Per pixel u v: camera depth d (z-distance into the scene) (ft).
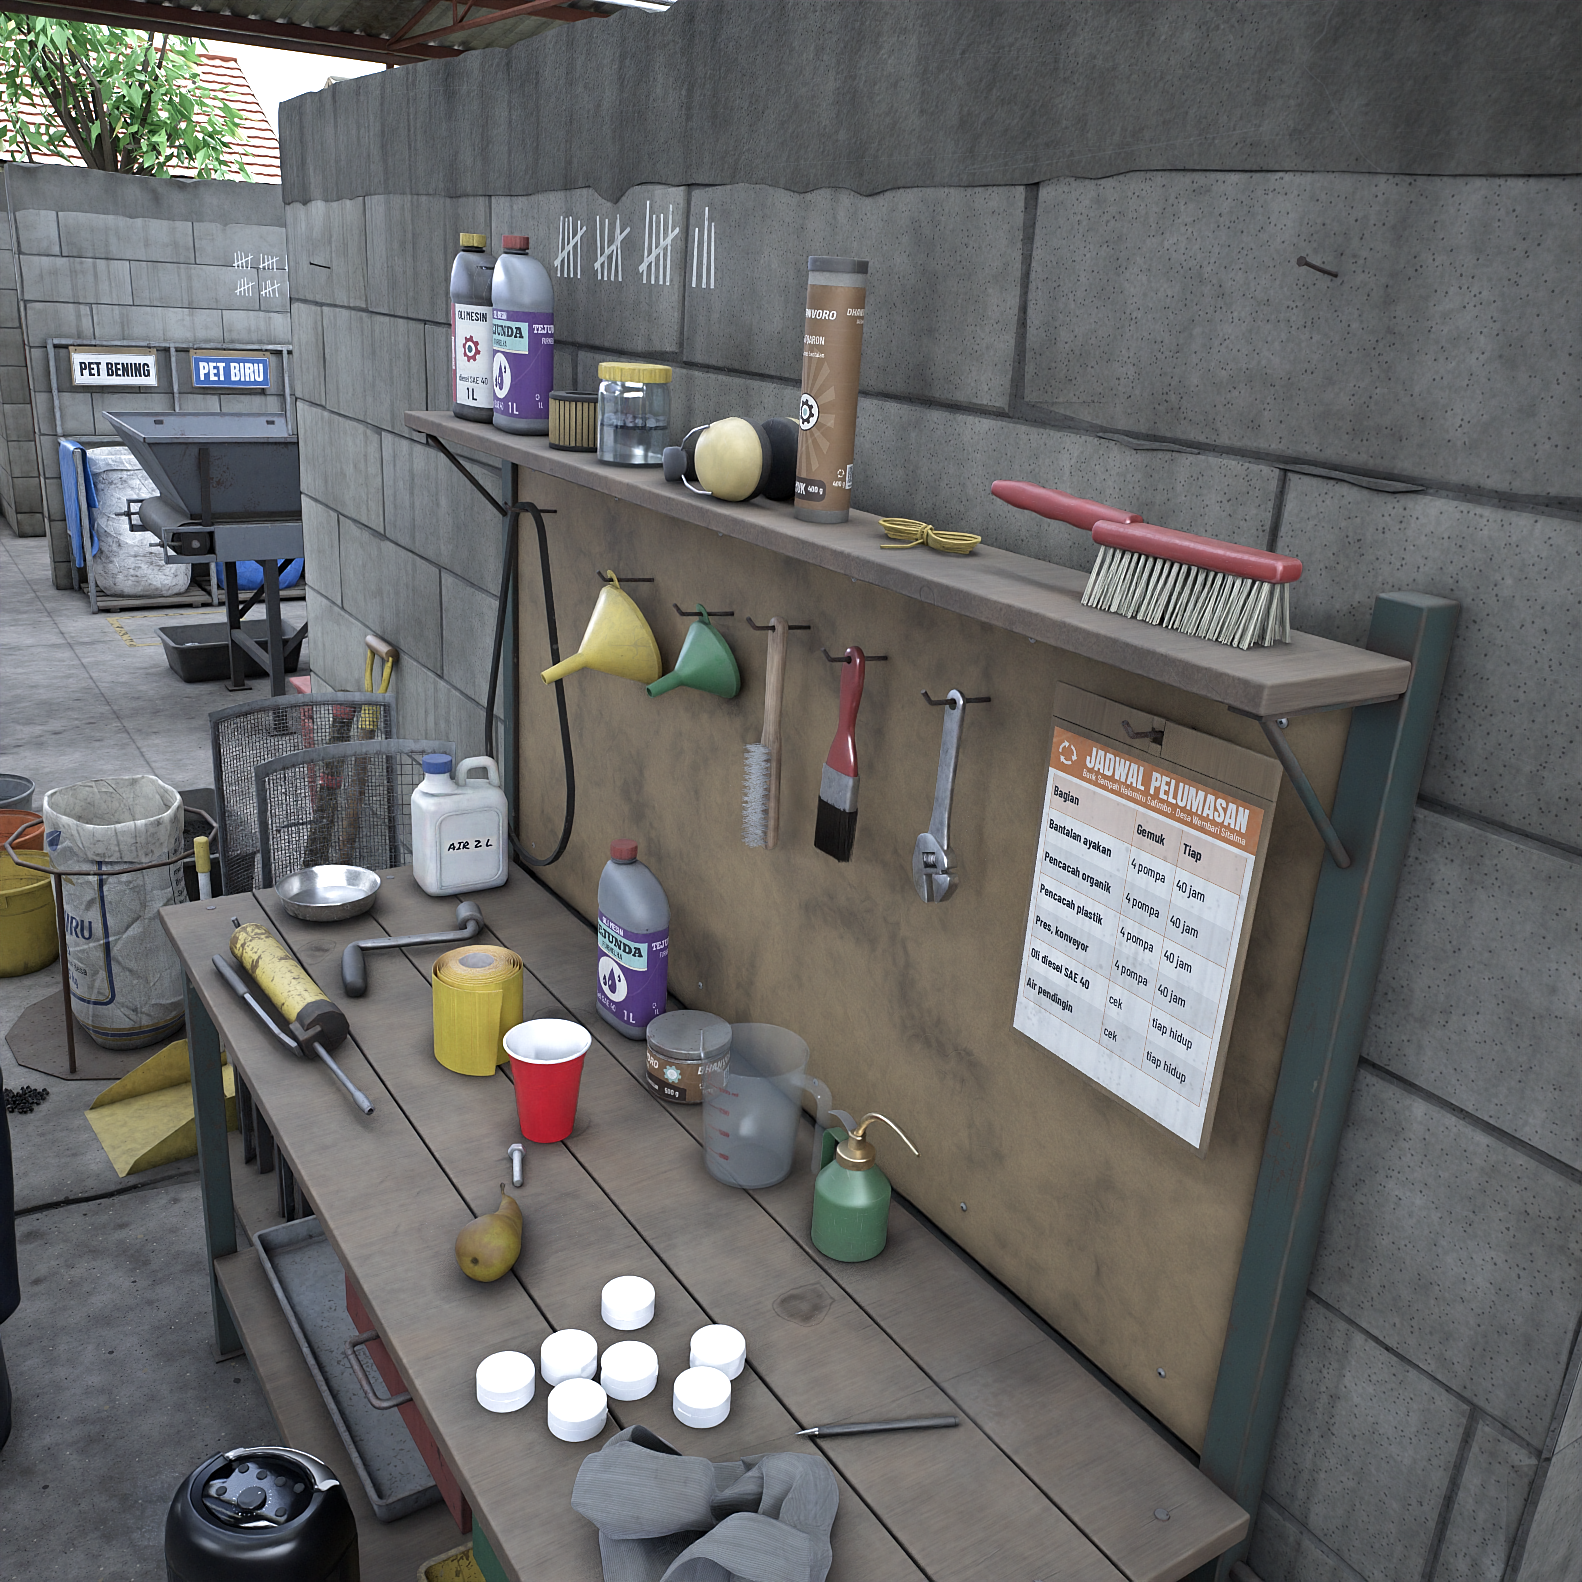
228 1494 5.031
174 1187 9.114
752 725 5.528
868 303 4.745
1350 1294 3.663
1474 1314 3.369
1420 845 3.313
